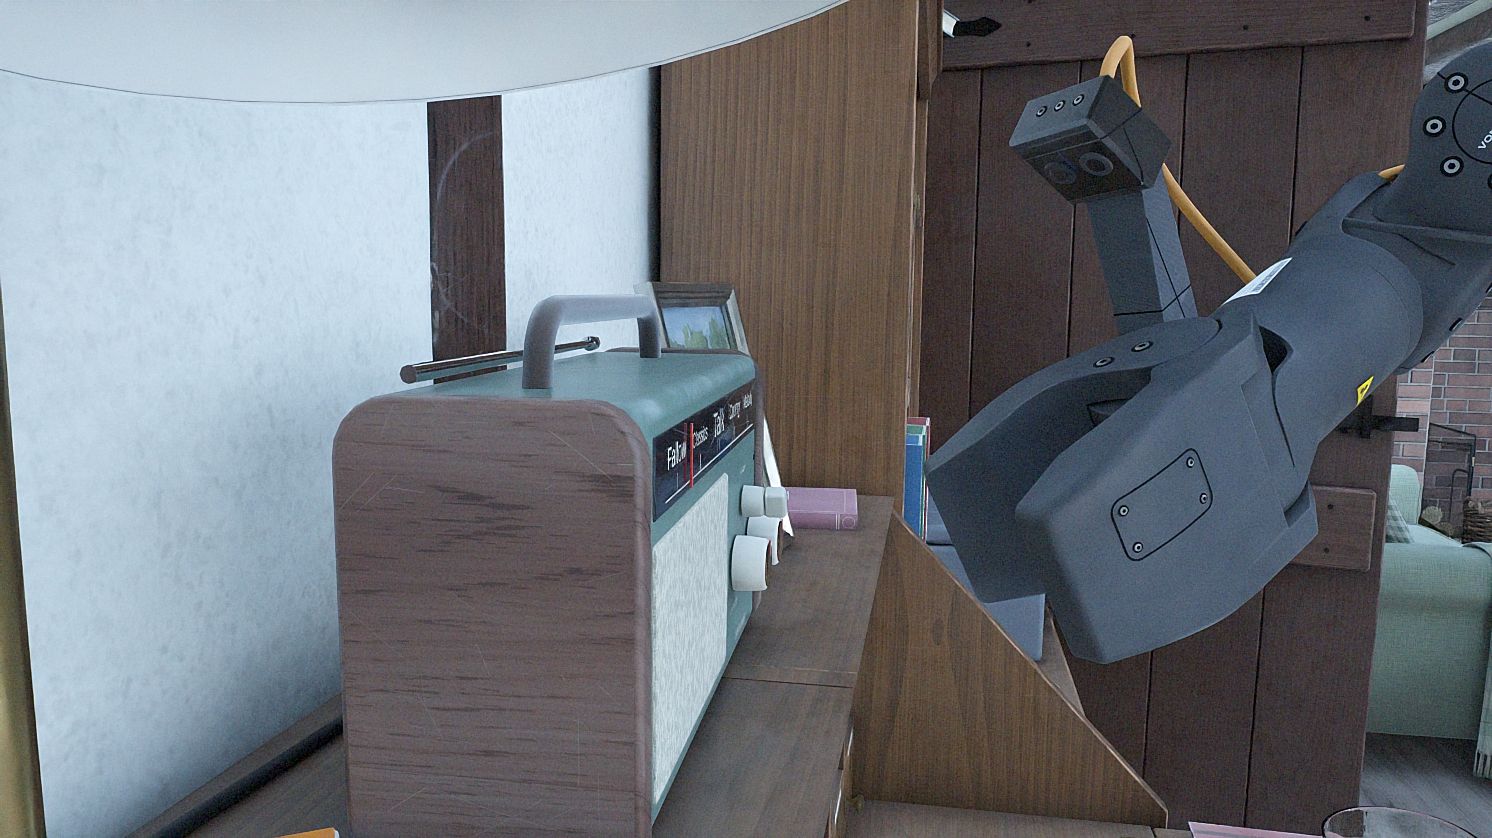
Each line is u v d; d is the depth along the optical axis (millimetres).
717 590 458
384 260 543
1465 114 397
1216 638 1726
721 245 1015
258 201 439
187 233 398
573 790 326
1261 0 1578
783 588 671
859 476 1017
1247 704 1716
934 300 1867
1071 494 323
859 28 966
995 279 1817
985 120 1795
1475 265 410
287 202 459
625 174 954
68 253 343
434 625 326
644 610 318
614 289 933
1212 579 341
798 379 1016
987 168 1802
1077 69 1722
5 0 152
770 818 378
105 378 360
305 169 472
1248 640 1705
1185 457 333
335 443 324
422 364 357
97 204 354
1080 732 943
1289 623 1676
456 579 323
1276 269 419
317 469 489
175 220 391
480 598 323
